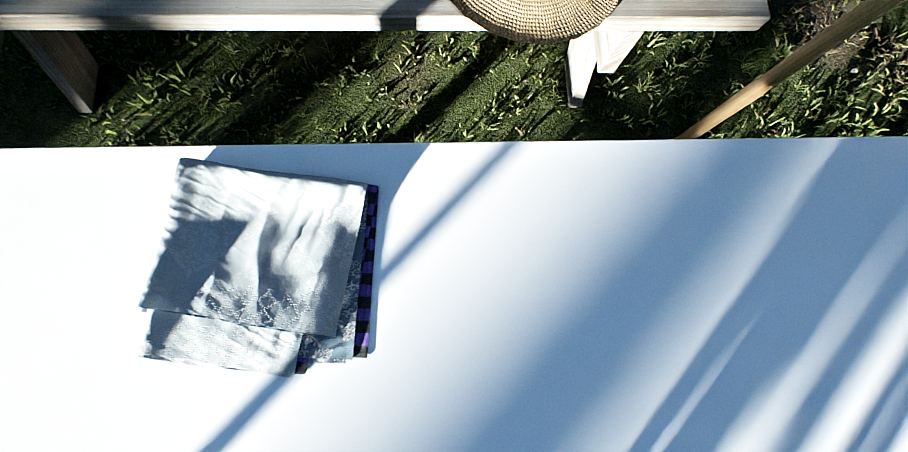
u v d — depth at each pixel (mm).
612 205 377
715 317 362
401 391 336
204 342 327
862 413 353
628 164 385
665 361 352
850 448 347
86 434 317
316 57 1224
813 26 1344
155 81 1181
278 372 330
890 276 378
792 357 359
